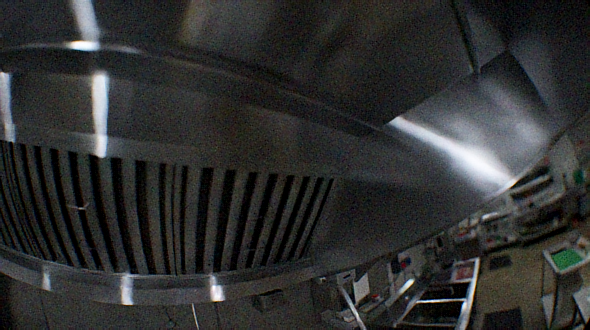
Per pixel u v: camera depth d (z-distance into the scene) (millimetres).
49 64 138
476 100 360
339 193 794
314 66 366
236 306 712
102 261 363
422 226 478
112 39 191
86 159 286
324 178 718
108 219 356
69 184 266
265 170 563
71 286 234
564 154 1286
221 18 235
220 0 205
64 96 202
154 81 316
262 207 651
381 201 620
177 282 513
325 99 477
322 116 551
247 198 606
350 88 443
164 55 246
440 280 1646
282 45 308
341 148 691
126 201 377
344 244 729
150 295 406
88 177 299
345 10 245
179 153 416
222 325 632
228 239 594
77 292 241
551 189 1621
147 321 458
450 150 432
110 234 367
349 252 700
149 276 471
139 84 305
